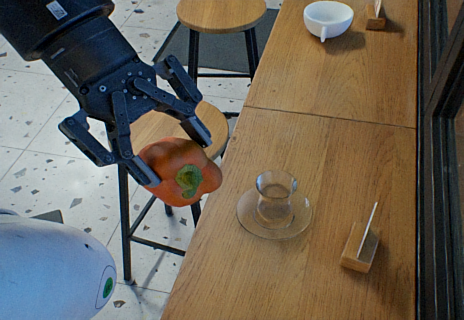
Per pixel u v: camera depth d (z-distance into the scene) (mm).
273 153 864
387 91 976
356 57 1060
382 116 925
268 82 1006
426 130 833
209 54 2867
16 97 2638
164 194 490
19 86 2705
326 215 767
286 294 675
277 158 855
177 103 495
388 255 714
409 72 1018
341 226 752
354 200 786
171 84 518
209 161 509
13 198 2146
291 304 665
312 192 800
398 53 1066
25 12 413
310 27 1084
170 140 517
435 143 775
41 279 394
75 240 480
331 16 1138
